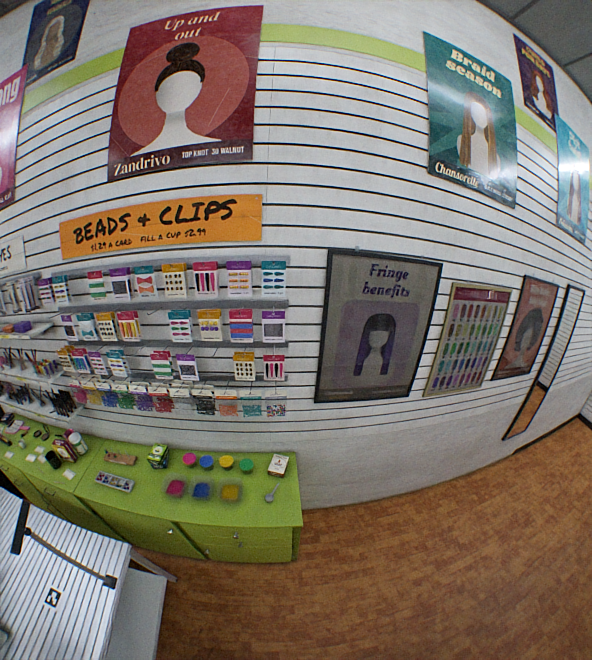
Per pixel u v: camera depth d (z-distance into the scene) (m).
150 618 0.509
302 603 0.868
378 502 1.597
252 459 1.161
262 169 0.693
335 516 1.500
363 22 0.427
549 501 1.129
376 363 1.040
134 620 0.461
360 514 1.506
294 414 1.116
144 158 0.607
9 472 0.690
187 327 0.779
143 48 0.382
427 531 1.285
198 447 1.164
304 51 0.500
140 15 0.285
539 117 0.563
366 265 0.859
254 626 0.696
